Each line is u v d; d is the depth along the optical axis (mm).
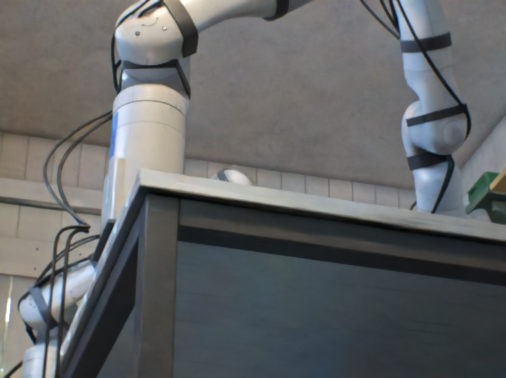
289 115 3826
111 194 1348
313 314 1363
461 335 1419
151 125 1386
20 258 3709
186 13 1452
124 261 1181
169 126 1396
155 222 1097
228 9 1468
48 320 1267
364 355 1476
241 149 4011
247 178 2173
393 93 3712
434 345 1447
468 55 3530
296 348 1455
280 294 1314
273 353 1470
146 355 1029
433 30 1617
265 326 1394
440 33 1621
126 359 1491
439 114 1636
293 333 1413
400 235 1173
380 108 3787
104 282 1289
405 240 1172
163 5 1459
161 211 1105
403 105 3771
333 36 3454
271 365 1506
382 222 1164
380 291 1307
